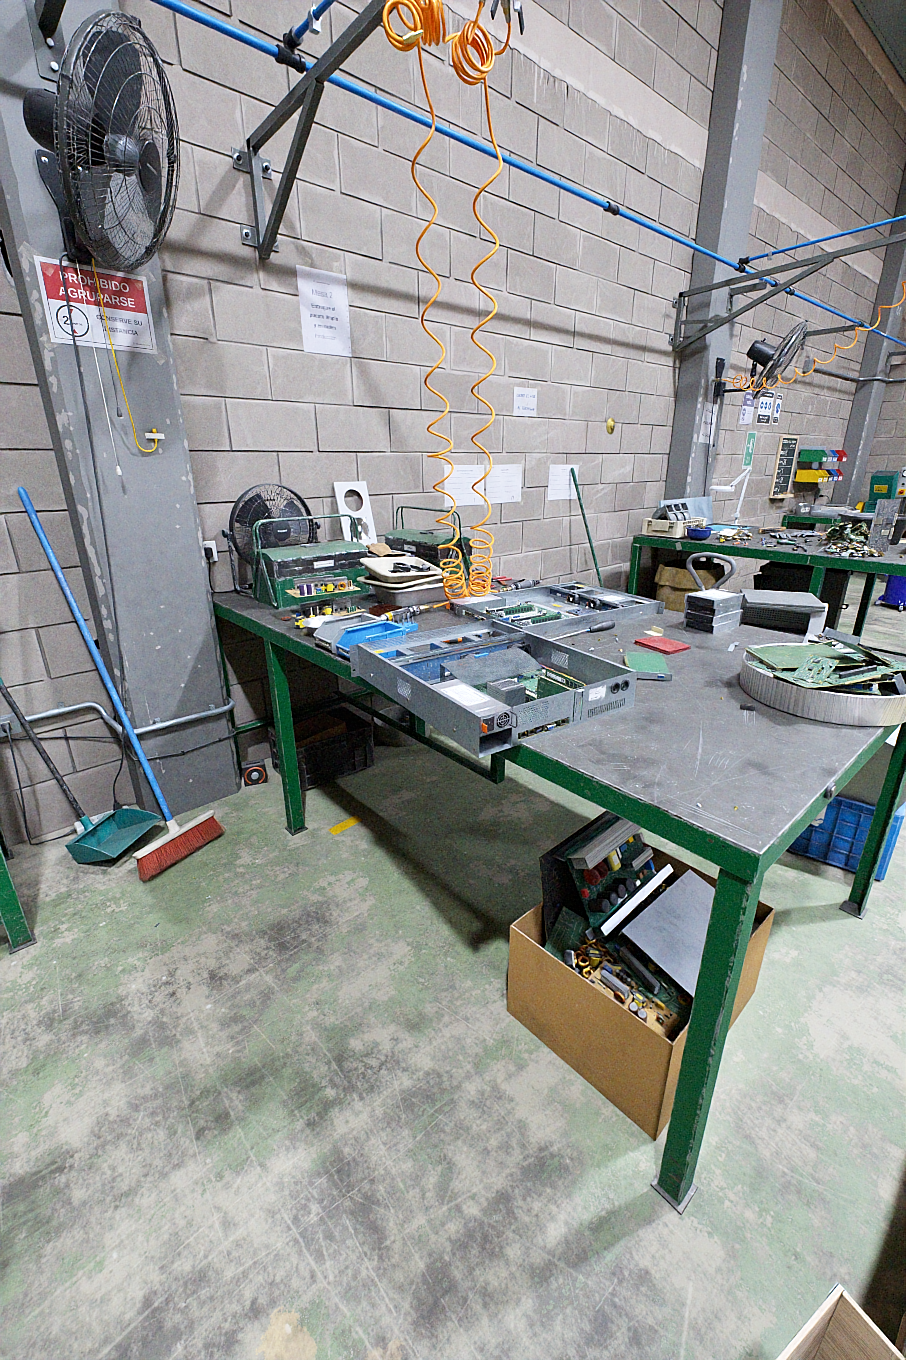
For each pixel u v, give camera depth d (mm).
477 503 3338
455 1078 1387
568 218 3231
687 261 4049
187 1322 996
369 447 2783
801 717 1271
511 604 2247
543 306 3279
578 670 1455
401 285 2672
